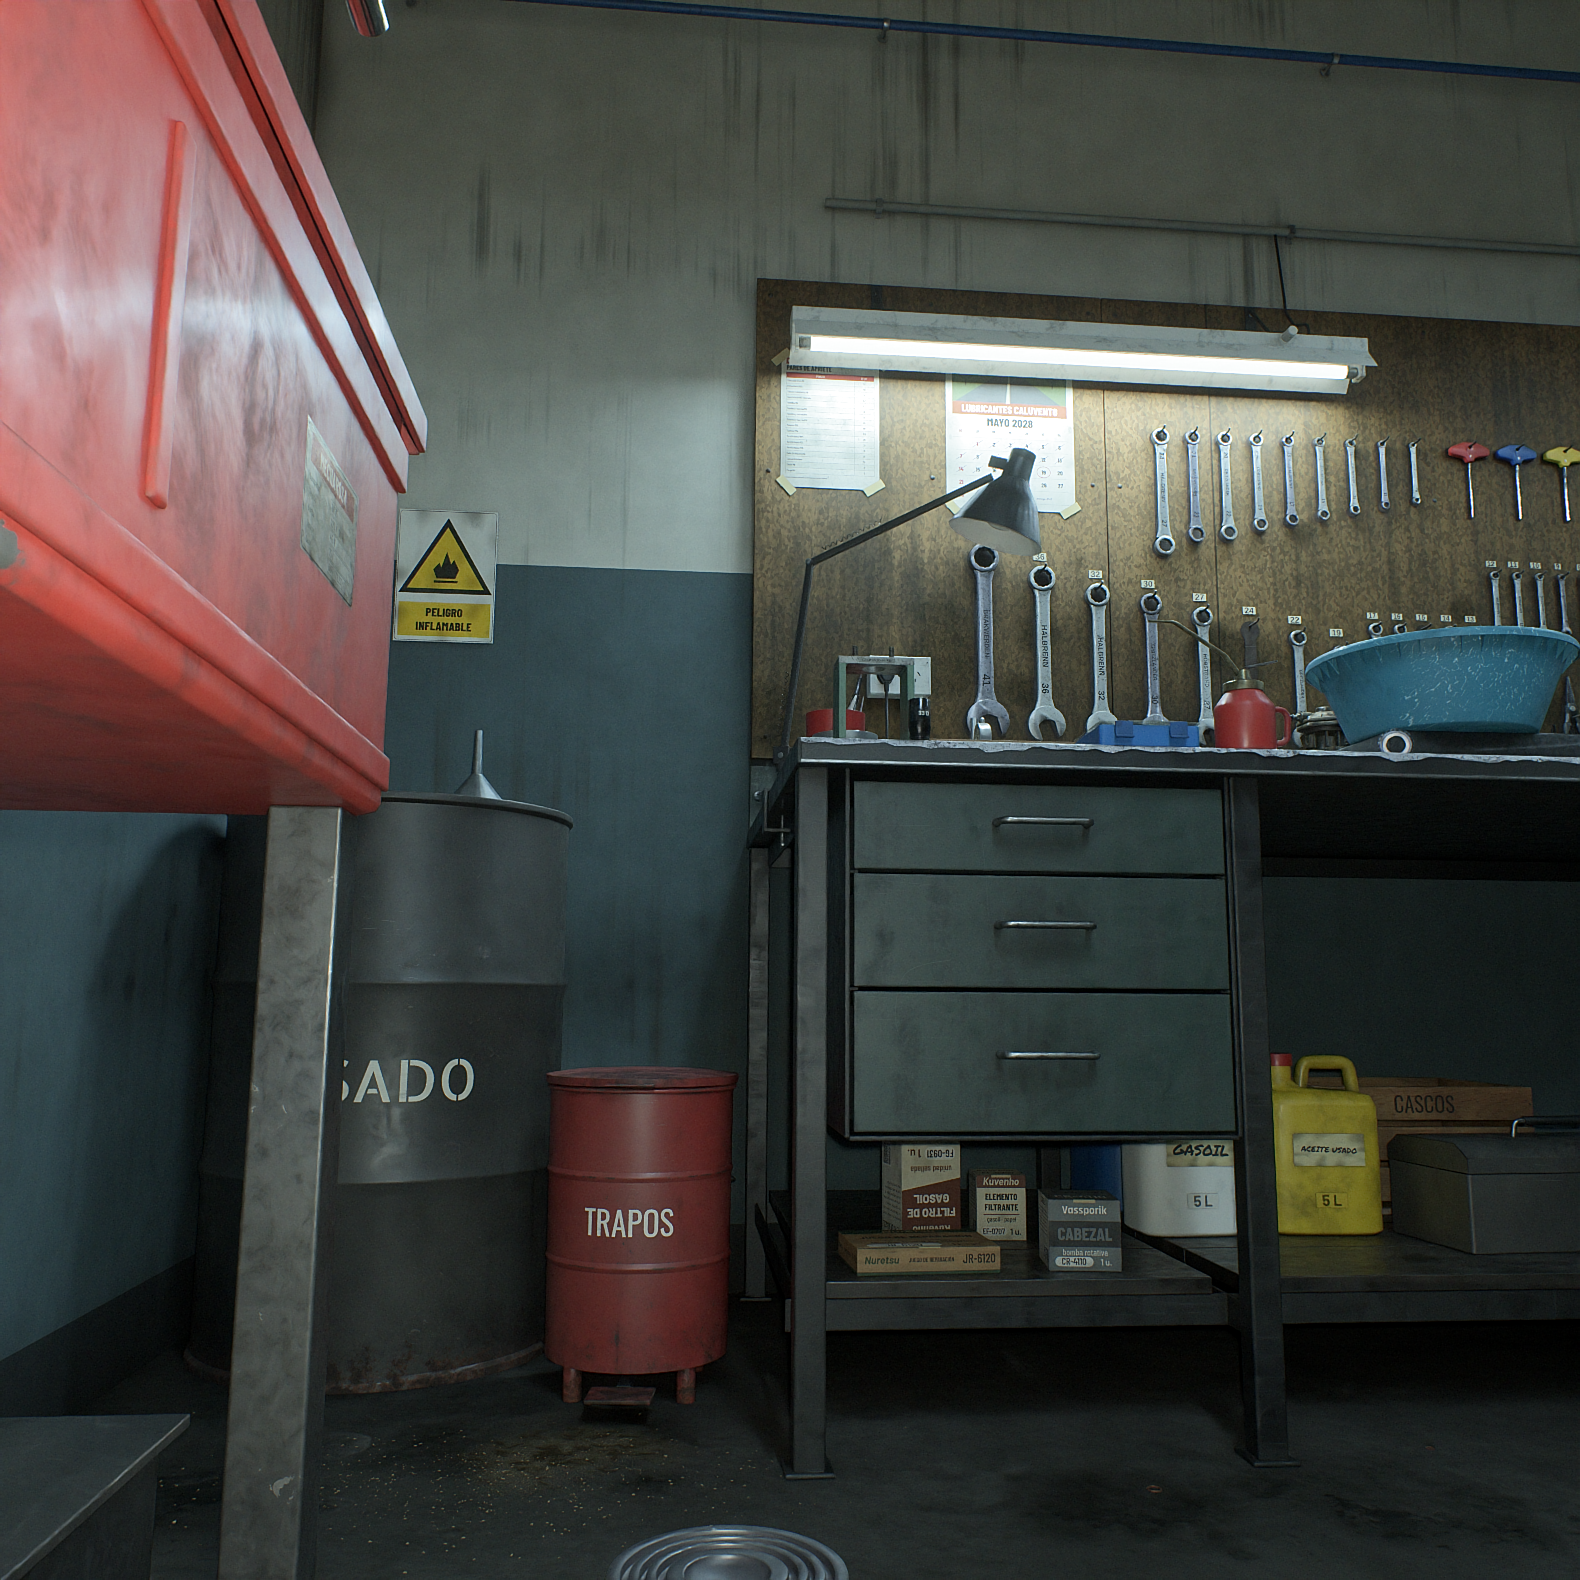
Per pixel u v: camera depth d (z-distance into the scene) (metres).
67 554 0.320
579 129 2.914
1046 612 2.797
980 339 2.718
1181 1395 1.938
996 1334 2.283
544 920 2.211
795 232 2.927
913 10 3.037
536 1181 2.151
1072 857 1.739
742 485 2.828
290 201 0.490
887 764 1.701
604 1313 1.864
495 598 2.741
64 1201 1.762
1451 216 3.091
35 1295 1.685
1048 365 2.839
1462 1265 1.889
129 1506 0.530
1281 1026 2.764
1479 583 2.920
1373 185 3.083
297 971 0.642
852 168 2.963
